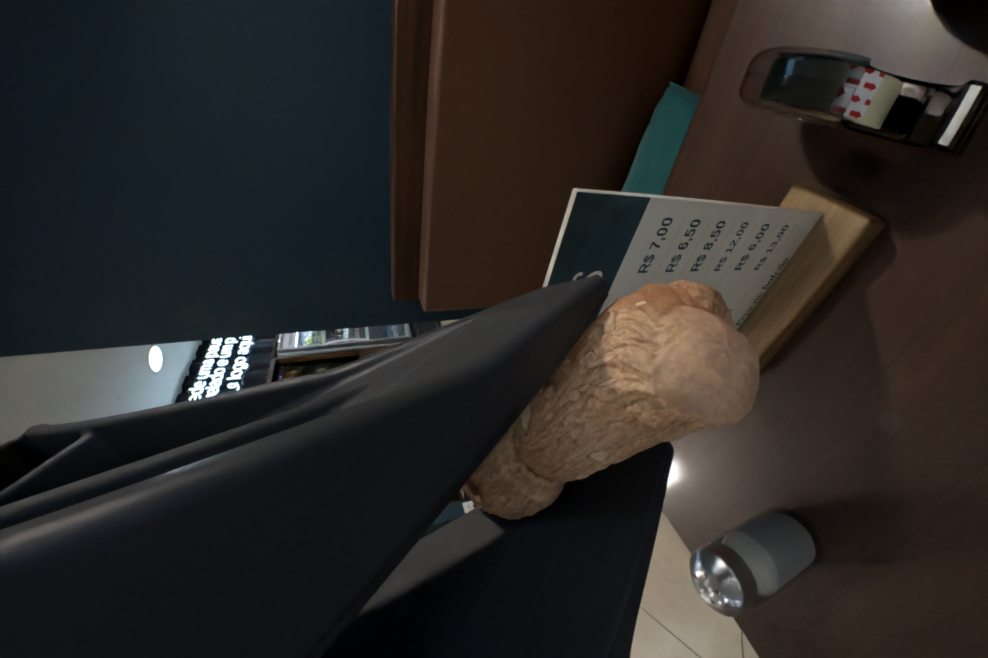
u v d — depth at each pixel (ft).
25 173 1.467
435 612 0.179
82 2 1.228
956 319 0.467
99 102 1.440
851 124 0.527
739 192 0.776
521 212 2.127
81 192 1.602
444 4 1.415
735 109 0.762
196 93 1.561
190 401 0.172
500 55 1.600
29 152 1.431
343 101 1.793
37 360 5.625
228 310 2.223
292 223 2.058
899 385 0.538
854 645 0.591
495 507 0.182
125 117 1.509
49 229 1.630
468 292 2.339
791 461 0.709
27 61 1.255
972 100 0.341
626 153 2.123
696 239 0.507
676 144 1.667
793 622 0.702
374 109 1.863
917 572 0.510
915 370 0.517
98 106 1.447
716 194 0.829
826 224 0.568
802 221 0.567
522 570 0.176
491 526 0.209
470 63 1.580
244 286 2.172
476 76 1.621
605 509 0.182
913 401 0.521
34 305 1.790
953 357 0.472
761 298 0.684
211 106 1.611
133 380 8.458
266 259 2.125
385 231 2.282
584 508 0.189
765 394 0.755
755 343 0.702
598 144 2.026
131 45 1.374
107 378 7.492
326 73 1.698
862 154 0.559
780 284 0.648
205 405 0.170
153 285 1.976
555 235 2.309
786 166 0.678
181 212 1.821
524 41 1.595
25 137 1.395
